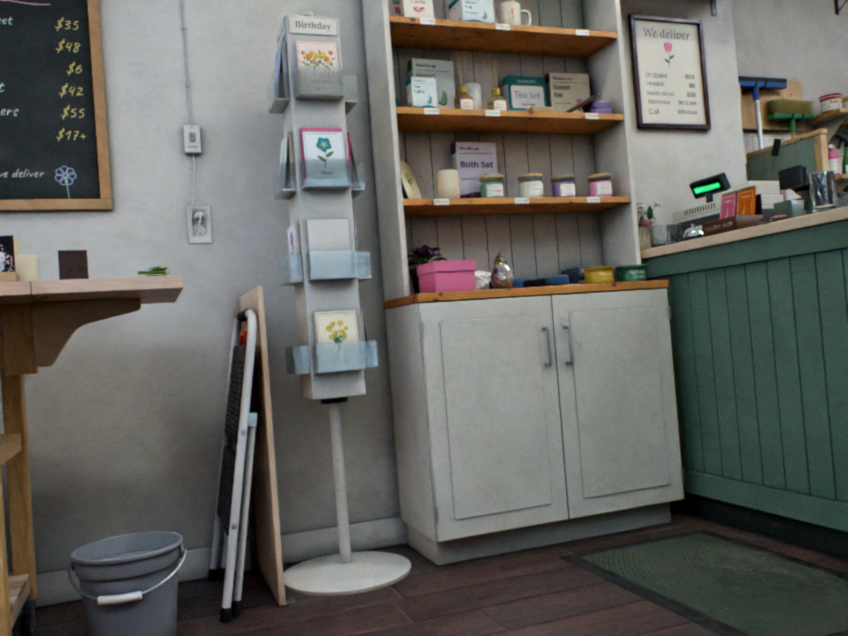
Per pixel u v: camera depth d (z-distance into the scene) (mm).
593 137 2857
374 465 2544
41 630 1988
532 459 2340
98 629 1754
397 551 2471
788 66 4098
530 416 2345
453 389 2263
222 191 2419
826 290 2038
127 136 2331
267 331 2446
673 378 2532
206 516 2357
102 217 2297
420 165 2622
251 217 2446
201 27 2421
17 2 2238
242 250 2432
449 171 2476
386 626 1835
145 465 2305
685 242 2525
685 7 3066
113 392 2284
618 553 2257
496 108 2572
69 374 2246
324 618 1920
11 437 1854
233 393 2180
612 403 2445
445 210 2540
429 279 2316
